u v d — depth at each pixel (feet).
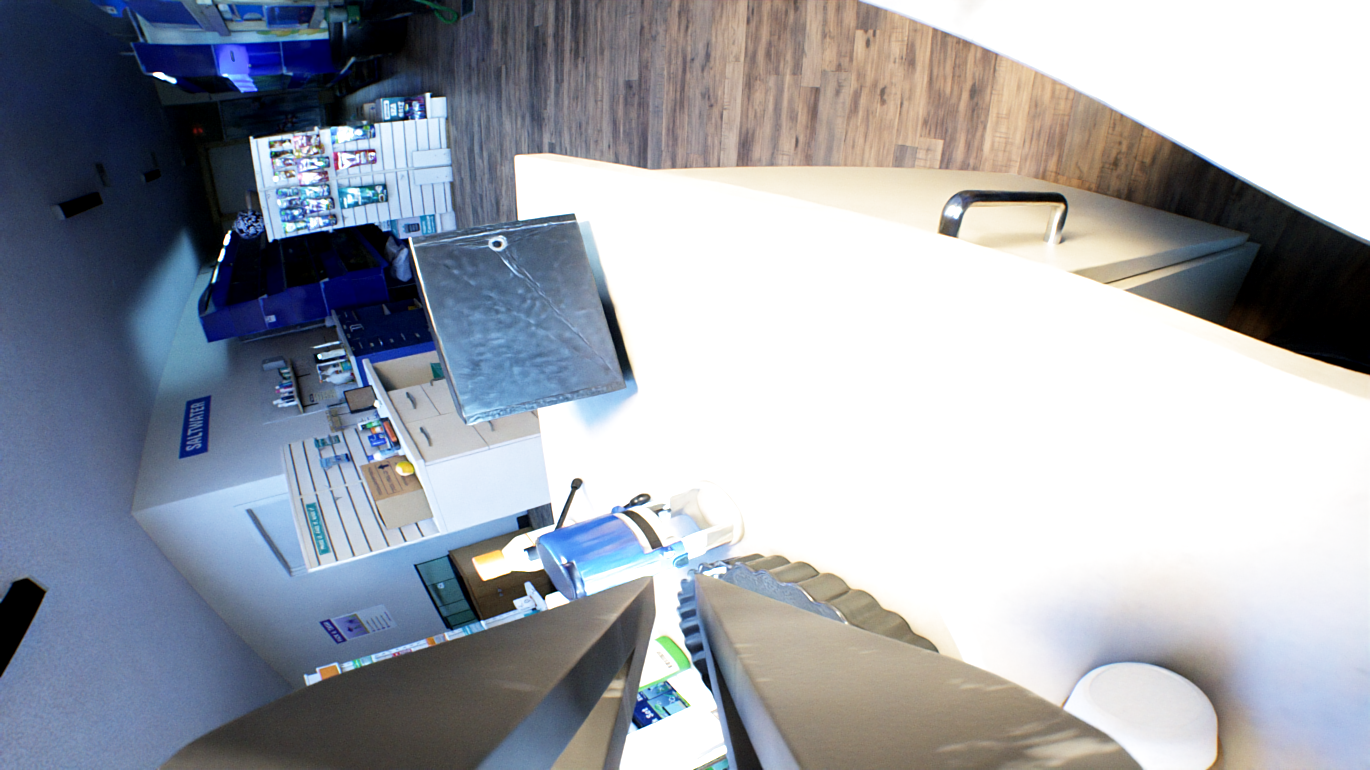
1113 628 0.591
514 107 8.573
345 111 25.105
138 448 11.779
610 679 0.220
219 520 11.352
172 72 12.988
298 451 9.607
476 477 7.887
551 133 7.832
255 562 12.387
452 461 7.535
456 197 12.469
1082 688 0.525
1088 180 2.819
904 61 3.417
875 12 3.385
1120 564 0.573
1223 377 0.438
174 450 12.214
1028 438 0.645
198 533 11.162
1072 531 0.621
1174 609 0.520
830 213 0.839
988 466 0.703
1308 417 0.382
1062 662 0.663
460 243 1.201
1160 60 0.490
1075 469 0.602
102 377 10.797
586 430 1.785
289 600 13.483
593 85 6.557
